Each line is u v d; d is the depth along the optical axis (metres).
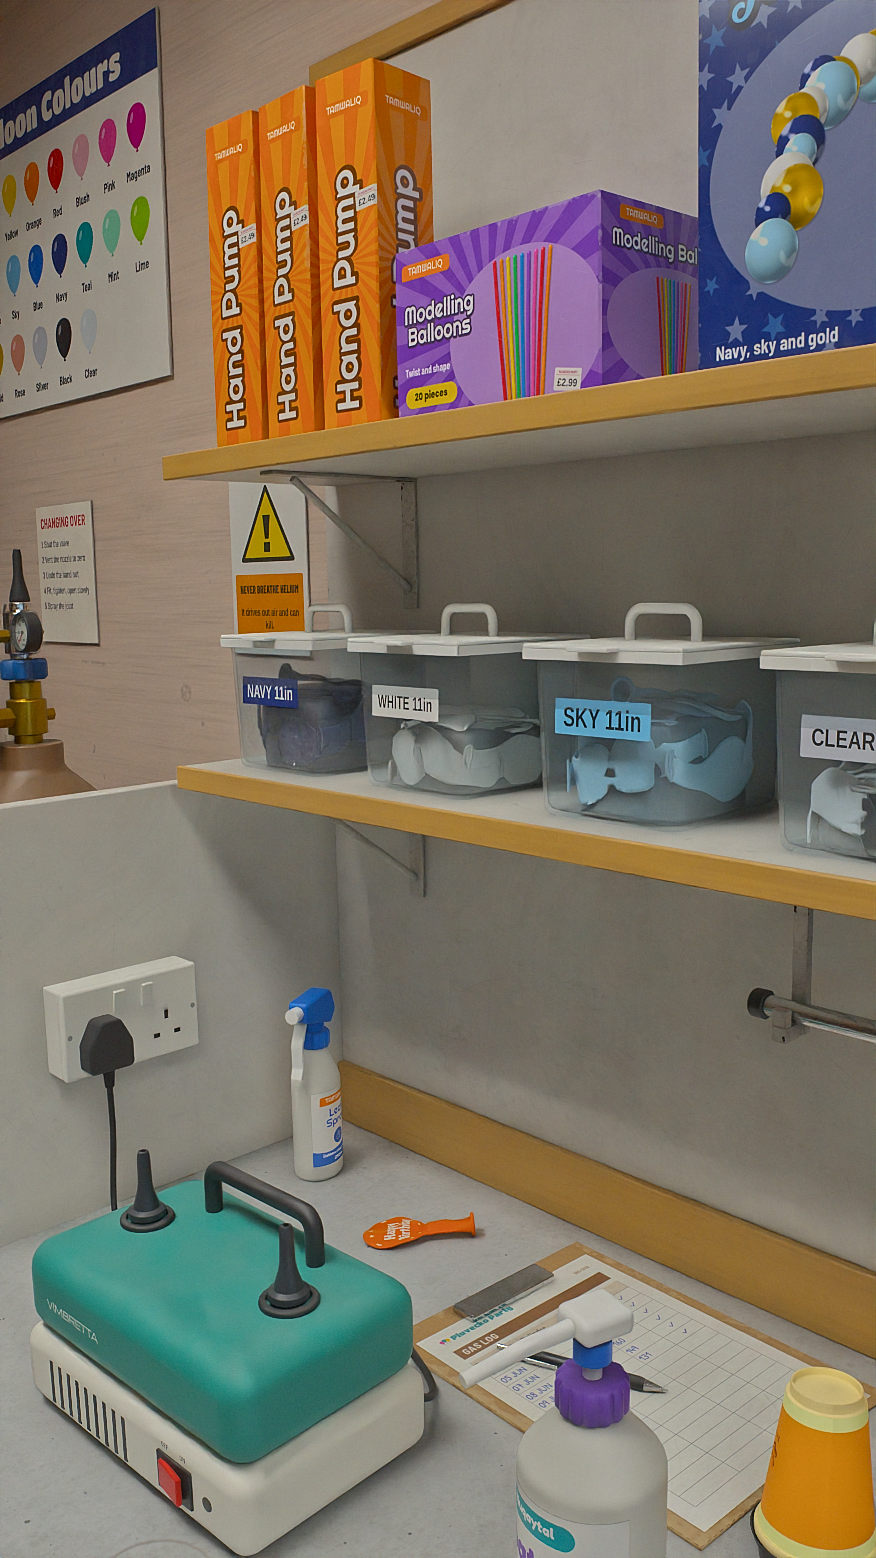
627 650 0.872
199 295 1.524
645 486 1.068
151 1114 1.300
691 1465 0.874
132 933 1.264
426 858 1.325
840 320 0.744
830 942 0.990
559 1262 1.147
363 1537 0.817
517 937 1.241
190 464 1.178
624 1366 0.989
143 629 1.706
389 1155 1.379
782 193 0.762
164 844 1.280
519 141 1.122
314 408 1.109
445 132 1.185
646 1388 0.954
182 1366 0.806
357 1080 1.443
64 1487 0.867
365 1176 1.330
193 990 1.275
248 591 1.513
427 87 1.063
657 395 0.792
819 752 0.777
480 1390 0.964
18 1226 1.207
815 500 0.956
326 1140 1.314
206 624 1.594
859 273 0.732
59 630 1.872
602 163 1.060
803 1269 1.033
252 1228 0.955
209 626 1.590
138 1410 0.854
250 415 1.171
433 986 1.341
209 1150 1.354
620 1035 1.159
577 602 1.137
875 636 0.817
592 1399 0.670
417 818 1.004
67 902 1.212
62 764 1.550
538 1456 0.682
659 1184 1.146
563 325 0.894
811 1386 0.788
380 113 1.026
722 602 1.026
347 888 1.428
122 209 1.616
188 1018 1.274
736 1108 1.074
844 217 0.734
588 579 1.124
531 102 1.107
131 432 1.672
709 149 0.797
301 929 1.413
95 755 1.844
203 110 1.477
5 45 1.806
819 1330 1.028
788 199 0.760
